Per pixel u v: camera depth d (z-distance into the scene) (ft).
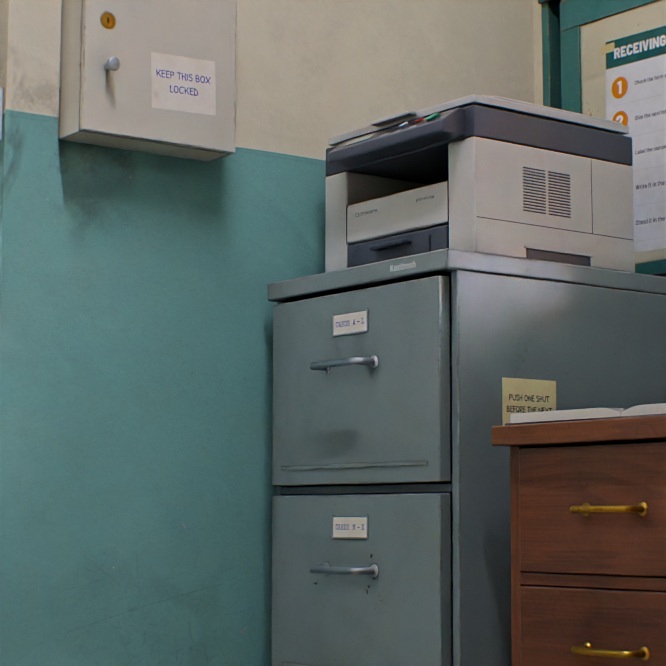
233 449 8.801
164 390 8.572
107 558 8.285
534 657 7.221
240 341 8.887
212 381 8.757
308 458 8.468
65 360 8.236
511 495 7.430
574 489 7.091
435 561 7.602
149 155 8.635
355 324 8.212
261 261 9.015
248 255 8.966
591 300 8.239
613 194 8.594
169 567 8.500
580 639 7.001
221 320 8.824
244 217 8.971
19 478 8.028
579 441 7.012
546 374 8.005
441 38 9.961
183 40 8.503
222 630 8.663
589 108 9.848
